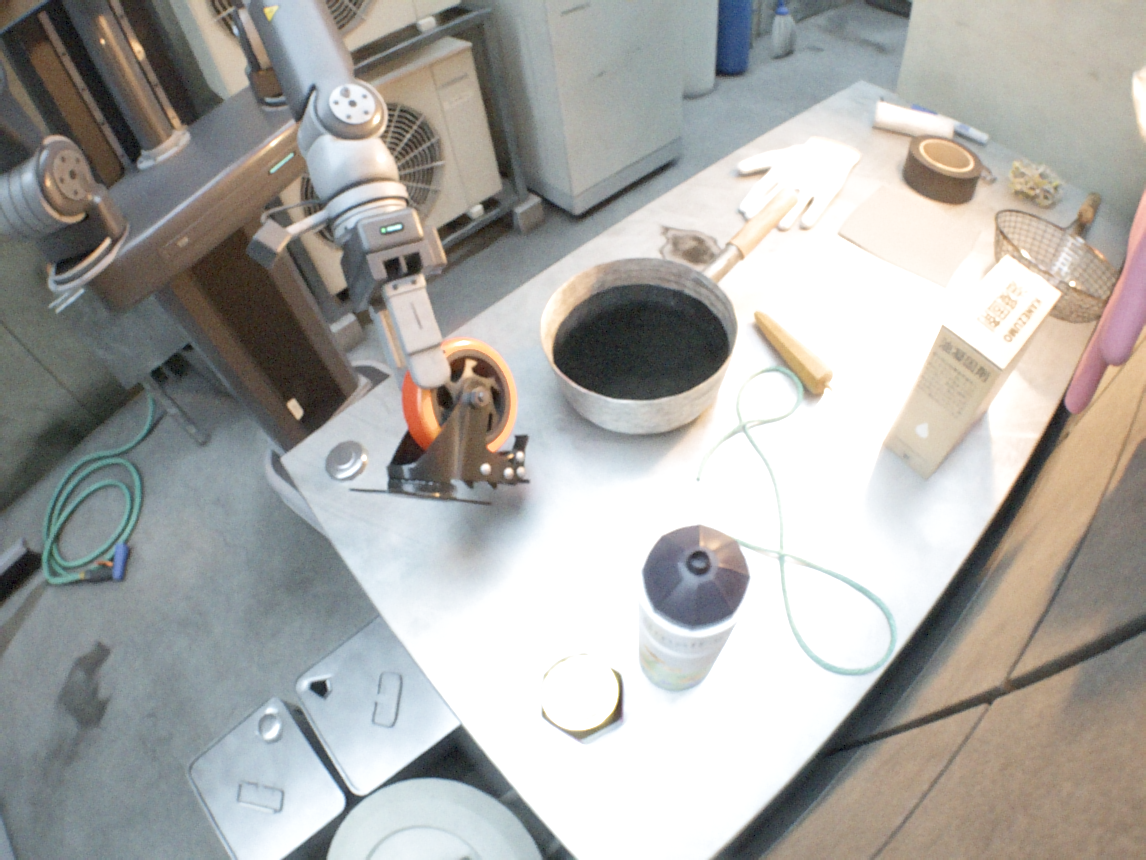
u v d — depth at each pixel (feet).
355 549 1.828
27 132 1.486
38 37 1.709
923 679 1.336
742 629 1.561
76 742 3.904
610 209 6.769
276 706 2.987
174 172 2.240
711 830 1.280
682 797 1.337
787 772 1.333
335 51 1.393
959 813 0.582
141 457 5.582
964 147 2.446
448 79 5.069
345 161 1.395
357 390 4.516
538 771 1.414
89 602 4.676
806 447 1.844
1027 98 2.607
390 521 1.870
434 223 6.031
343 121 1.389
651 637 1.157
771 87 8.192
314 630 4.384
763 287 2.245
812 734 1.377
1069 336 1.953
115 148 2.275
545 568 1.730
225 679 4.198
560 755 1.432
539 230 6.691
